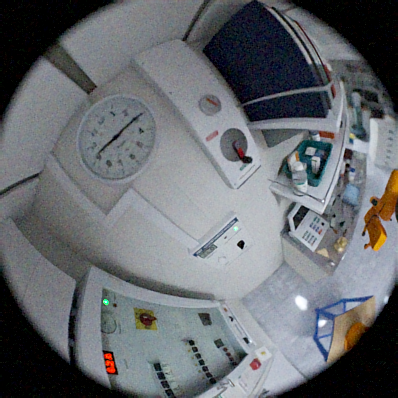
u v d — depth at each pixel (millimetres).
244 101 289
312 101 127
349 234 371
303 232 624
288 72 115
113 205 297
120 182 251
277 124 239
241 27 67
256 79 191
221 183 407
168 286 522
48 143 119
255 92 231
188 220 412
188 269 516
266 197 534
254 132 383
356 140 1059
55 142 146
